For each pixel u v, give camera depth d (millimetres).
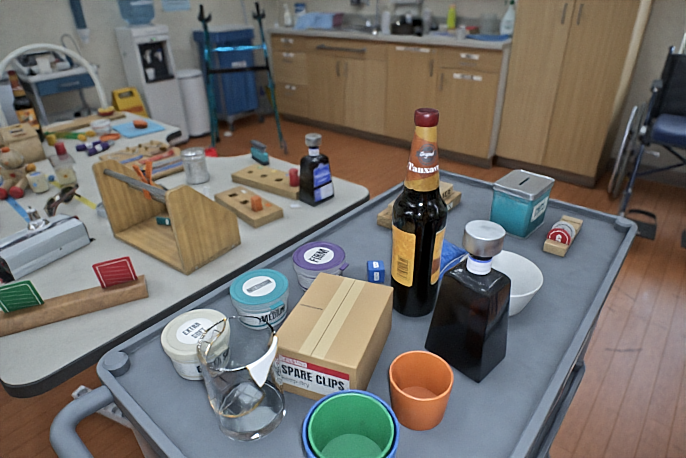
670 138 2216
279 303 559
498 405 466
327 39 3685
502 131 3137
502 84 2961
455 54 3013
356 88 3694
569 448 1317
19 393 645
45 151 1581
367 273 667
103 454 1333
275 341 413
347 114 3874
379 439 413
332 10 4247
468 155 3343
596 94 2649
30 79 2728
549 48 2718
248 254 941
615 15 2424
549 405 450
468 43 2884
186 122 4028
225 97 4099
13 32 3021
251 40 4128
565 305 606
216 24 4213
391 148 3717
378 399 404
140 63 3414
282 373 475
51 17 3168
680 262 2158
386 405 398
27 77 2722
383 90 3524
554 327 568
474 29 3270
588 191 2901
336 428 423
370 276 655
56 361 680
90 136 1709
